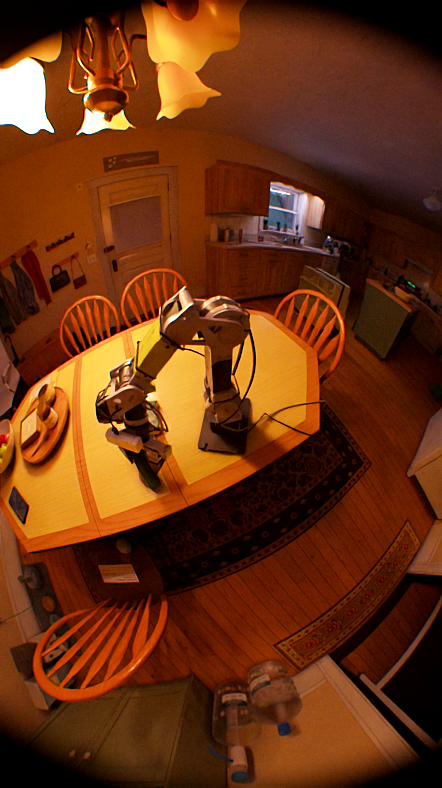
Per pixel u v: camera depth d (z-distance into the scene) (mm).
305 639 403
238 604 654
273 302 2595
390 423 1433
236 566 834
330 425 1423
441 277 1426
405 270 2316
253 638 459
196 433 556
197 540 934
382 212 1739
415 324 2543
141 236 1448
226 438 539
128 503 418
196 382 665
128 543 526
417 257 1693
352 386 1684
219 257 1883
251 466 504
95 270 1456
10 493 304
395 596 439
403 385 1758
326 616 508
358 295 3543
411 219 1206
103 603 296
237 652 375
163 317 283
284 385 668
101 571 431
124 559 505
